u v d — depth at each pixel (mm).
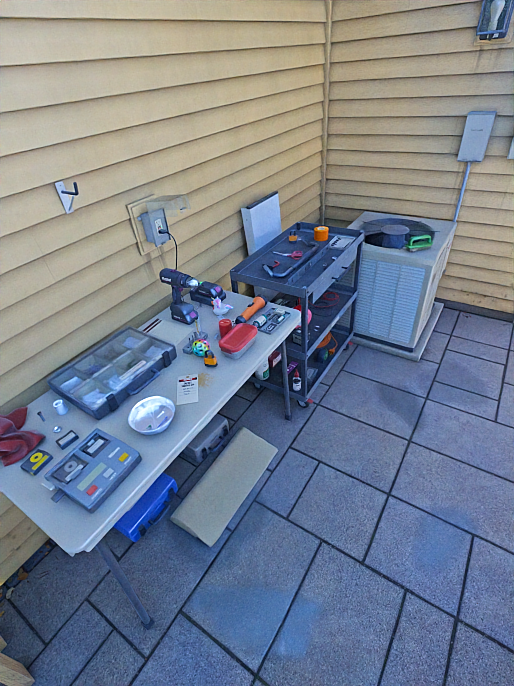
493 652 1250
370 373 2362
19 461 1127
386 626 1329
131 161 1432
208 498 1744
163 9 1353
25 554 1536
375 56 2242
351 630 1328
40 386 1382
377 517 1638
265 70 1916
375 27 2170
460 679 1204
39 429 1224
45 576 1555
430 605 1368
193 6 1457
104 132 1296
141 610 1297
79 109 1215
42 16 1048
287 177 2415
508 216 2329
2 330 1207
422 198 2537
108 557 1061
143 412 1231
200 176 1757
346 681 1222
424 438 1943
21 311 1244
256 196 2181
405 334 2370
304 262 1909
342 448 1936
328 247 1979
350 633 1321
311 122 2488
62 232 1281
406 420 2047
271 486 1798
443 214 2522
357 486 1761
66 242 1297
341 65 2374
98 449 1079
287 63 2059
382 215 2589
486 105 2093
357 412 2119
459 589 1400
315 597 1417
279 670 1258
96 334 1516
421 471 1796
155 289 1725
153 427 1176
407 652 1268
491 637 1283
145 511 1642
